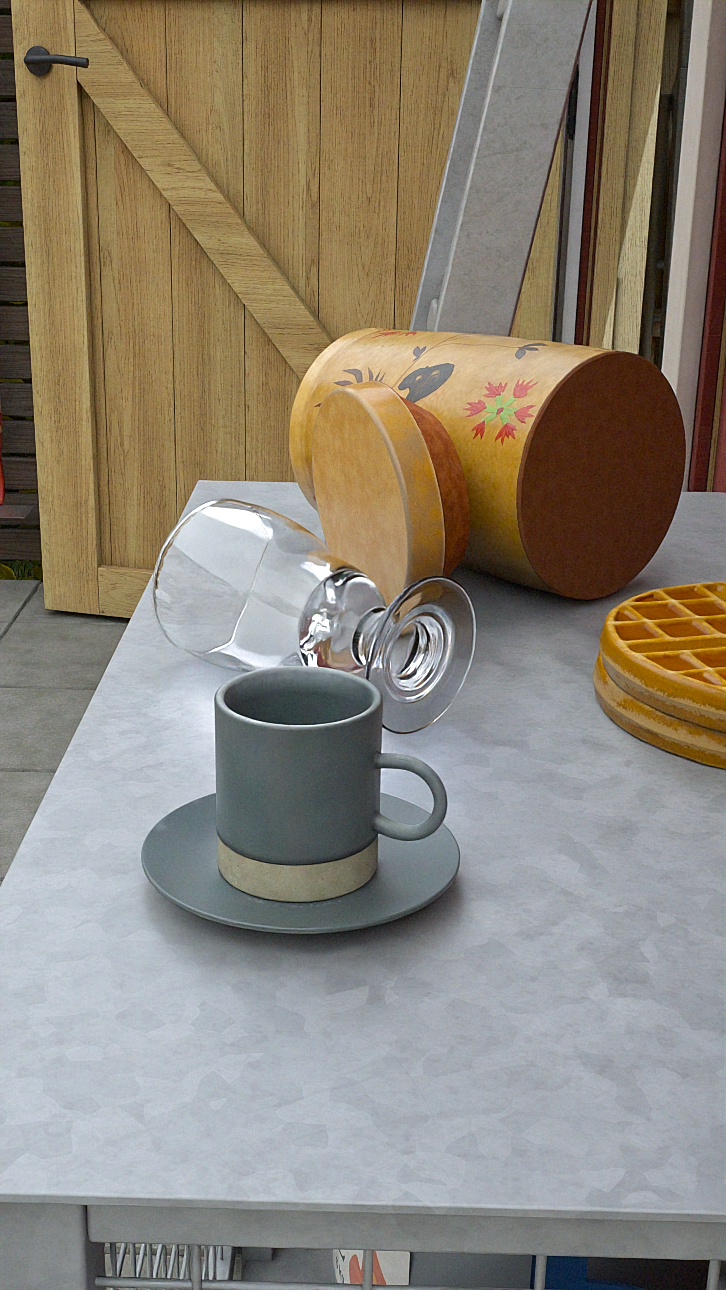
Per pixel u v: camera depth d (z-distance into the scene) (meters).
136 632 0.821
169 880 0.545
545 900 0.559
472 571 0.936
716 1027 0.485
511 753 0.681
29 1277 0.436
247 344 2.834
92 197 2.817
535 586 0.865
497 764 0.670
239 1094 0.448
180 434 2.929
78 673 2.812
